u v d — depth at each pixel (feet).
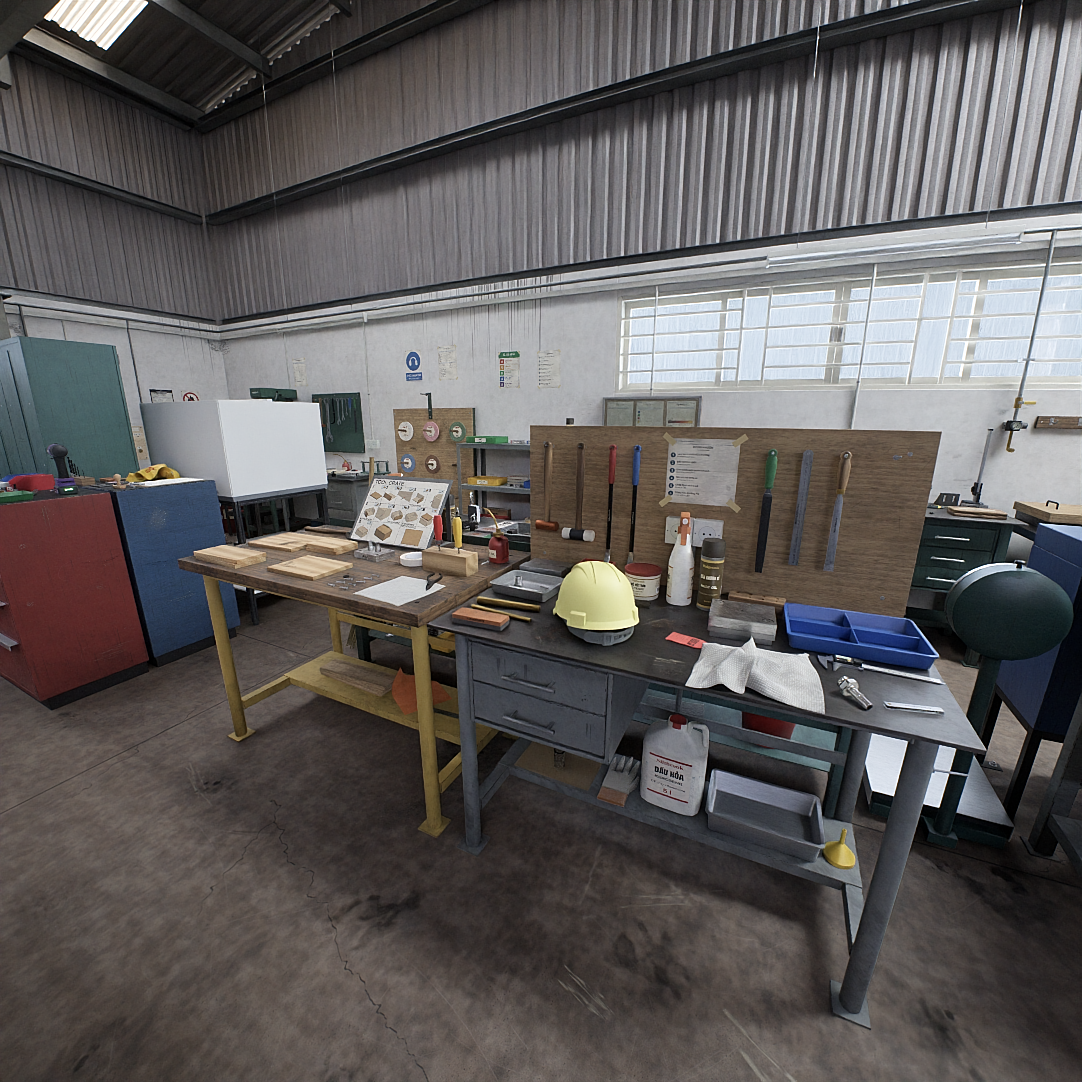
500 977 3.736
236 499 9.550
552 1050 3.274
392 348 14.794
